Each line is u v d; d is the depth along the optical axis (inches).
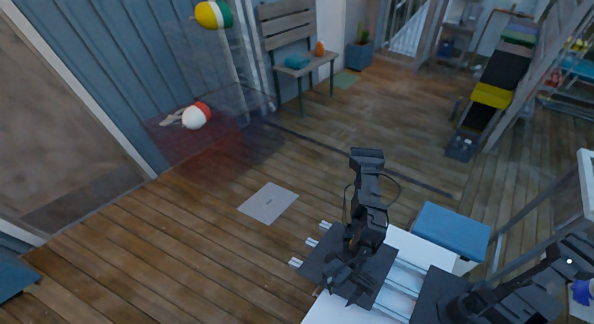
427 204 59.49
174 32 60.72
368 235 15.05
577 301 50.19
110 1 51.73
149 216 67.70
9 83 44.96
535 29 108.36
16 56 44.33
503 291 24.04
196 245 63.78
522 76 94.75
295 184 81.49
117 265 58.28
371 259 35.10
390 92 132.71
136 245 61.99
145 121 67.15
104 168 63.78
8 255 53.24
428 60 167.66
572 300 50.20
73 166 58.14
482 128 110.56
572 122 134.06
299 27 100.87
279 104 109.30
